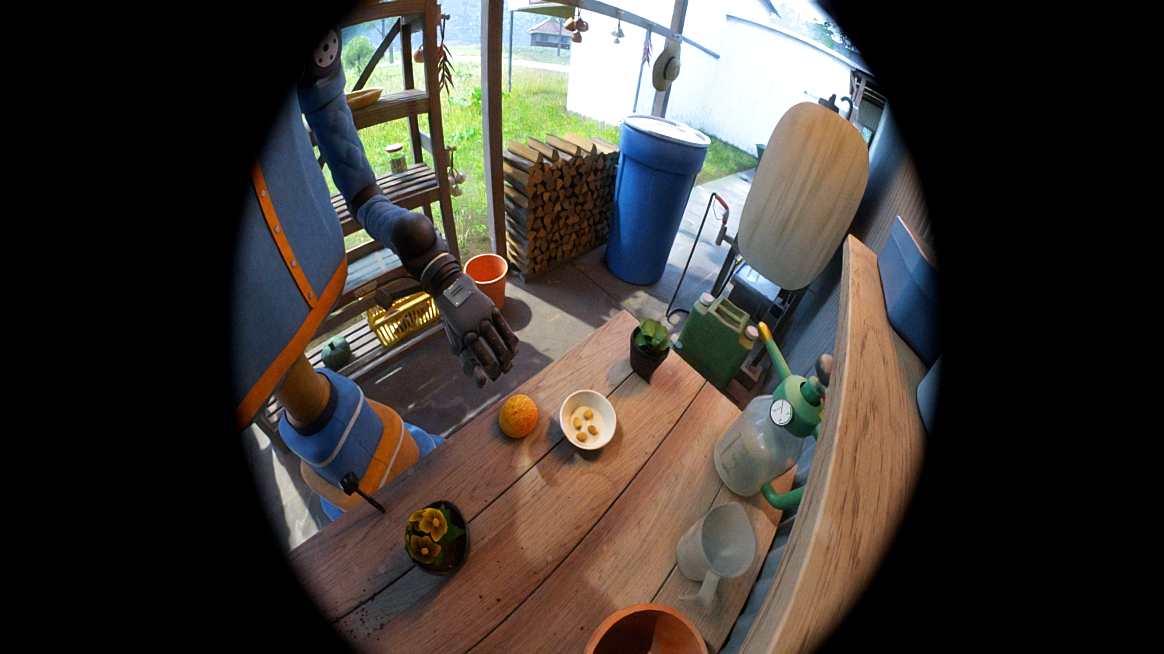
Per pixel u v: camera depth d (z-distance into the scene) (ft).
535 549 1.285
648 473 1.612
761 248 4.290
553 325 5.962
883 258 0.738
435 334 4.771
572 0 4.077
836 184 3.048
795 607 0.188
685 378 2.107
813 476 0.320
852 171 2.808
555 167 5.414
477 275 5.974
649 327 1.944
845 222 3.146
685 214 10.724
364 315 4.032
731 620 1.111
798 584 0.204
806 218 3.556
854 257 0.786
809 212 3.490
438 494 1.369
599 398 1.813
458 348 1.246
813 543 0.230
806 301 6.118
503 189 5.547
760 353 5.299
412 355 4.977
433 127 3.036
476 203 8.887
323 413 1.479
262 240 0.778
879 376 0.412
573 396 1.789
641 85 16.932
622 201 6.233
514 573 1.198
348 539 1.098
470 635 0.982
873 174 4.052
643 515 1.454
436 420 4.277
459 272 1.362
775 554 1.307
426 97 2.778
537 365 5.259
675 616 0.840
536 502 1.434
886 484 0.269
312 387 1.414
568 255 7.238
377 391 4.386
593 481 1.548
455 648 0.928
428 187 3.573
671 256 8.444
